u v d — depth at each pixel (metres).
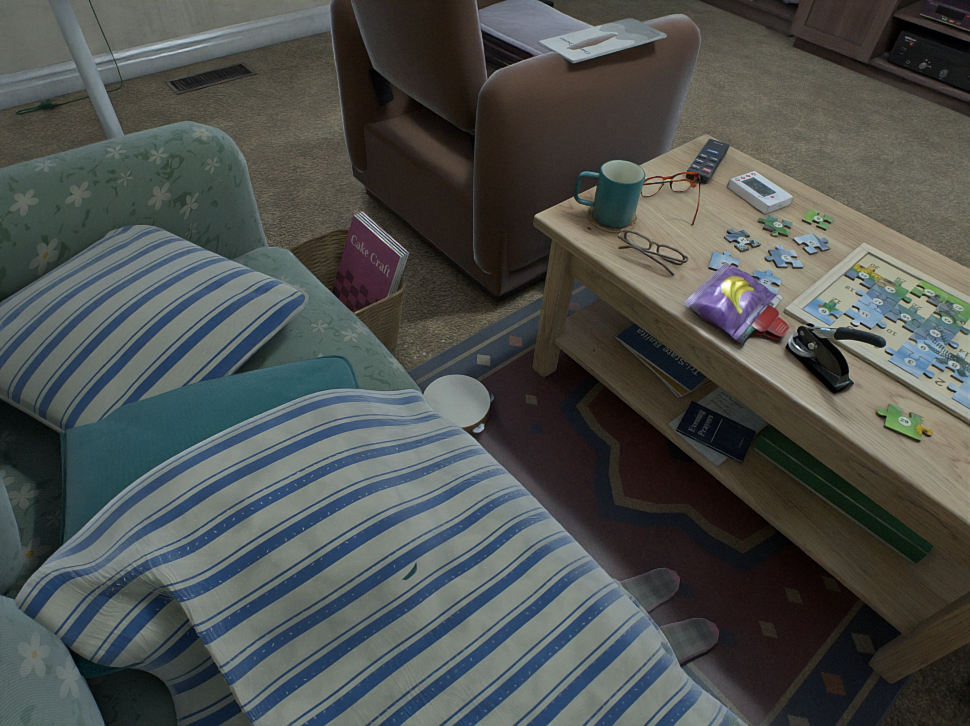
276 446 0.737
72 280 0.896
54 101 2.329
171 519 0.662
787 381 0.971
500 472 0.882
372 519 0.712
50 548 0.759
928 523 0.922
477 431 1.402
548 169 1.443
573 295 1.753
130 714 0.641
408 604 0.697
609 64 1.395
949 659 1.150
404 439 0.851
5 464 0.829
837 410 0.938
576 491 1.337
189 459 0.707
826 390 0.963
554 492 1.333
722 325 1.020
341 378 0.875
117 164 1.008
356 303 1.580
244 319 0.905
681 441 1.275
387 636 0.685
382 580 0.685
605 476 1.366
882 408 0.945
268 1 2.654
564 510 1.306
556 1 3.293
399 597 0.692
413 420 0.907
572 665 0.692
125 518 0.663
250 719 0.601
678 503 1.331
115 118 1.294
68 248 0.989
